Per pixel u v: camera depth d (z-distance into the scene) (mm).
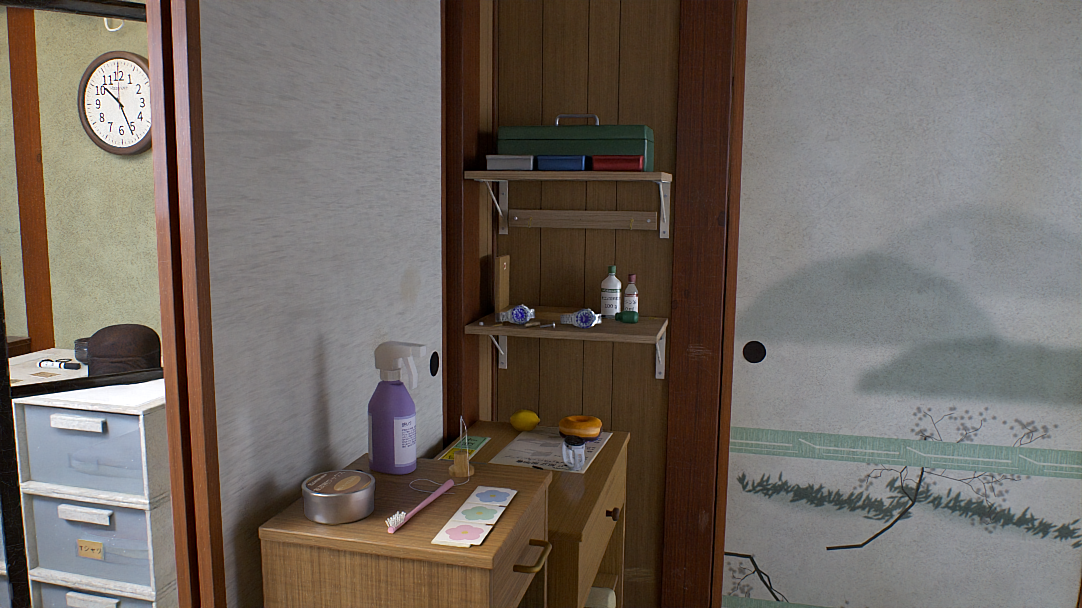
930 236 1896
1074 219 1816
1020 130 1820
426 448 1831
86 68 2335
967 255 1881
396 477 1296
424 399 1807
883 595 2029
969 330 1901
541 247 2111
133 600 2067
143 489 1941
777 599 2097
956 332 1909
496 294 2029
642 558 2155
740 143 1971
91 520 1920
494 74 2074
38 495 2012
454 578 1040
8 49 2438
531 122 2075
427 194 1772
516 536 1154
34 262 2513
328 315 1364
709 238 1997
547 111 2061
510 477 1303
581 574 1425
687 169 1988
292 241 1243
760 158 1967
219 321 1074
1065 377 1863
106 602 1942
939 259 1897
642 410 2103
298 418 1283
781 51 1923
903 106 1874
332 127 1349
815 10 1893
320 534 1078
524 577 1211
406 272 1679
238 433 1126
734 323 2031
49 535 2049
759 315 2016
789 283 1988
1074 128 1792
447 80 1846
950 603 1992
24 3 1260
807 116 1928
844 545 2037
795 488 2049
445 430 1942
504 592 1104
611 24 1995
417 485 1263
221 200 1067
